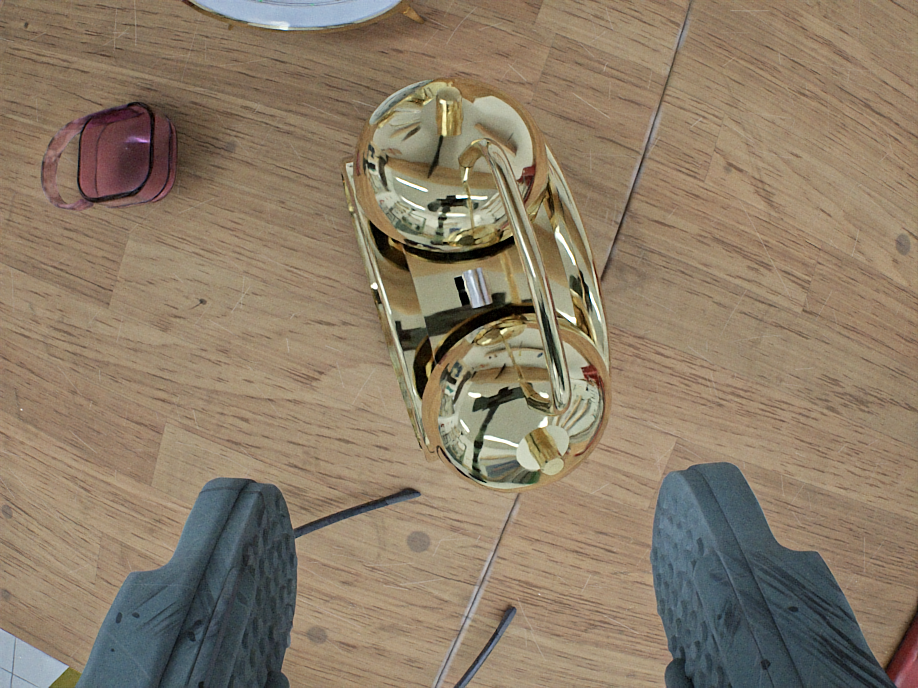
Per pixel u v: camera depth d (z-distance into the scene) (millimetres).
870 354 302
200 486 310
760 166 294
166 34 289
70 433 309
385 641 318
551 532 311
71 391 307
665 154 294
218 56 290
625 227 298
